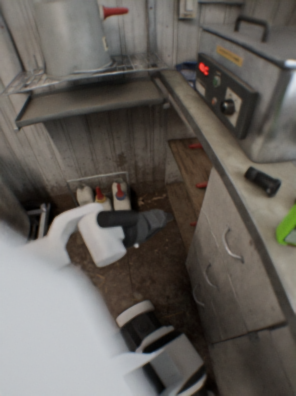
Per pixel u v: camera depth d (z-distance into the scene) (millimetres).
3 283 52
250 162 506
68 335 56
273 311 390
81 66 639
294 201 425
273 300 389
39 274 66
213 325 803
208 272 806
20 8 653
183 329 1058
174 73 912
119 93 874
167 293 1187
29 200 1490
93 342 60
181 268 1277
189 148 1200
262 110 412
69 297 68
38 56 796
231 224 561
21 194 1428
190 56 906
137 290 1206
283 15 786
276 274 338
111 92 886
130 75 948
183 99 727
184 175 1066
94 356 56
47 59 631
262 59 367
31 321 50
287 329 344
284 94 354
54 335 52
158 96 837
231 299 608
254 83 413
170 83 829
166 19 764
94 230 413
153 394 391
